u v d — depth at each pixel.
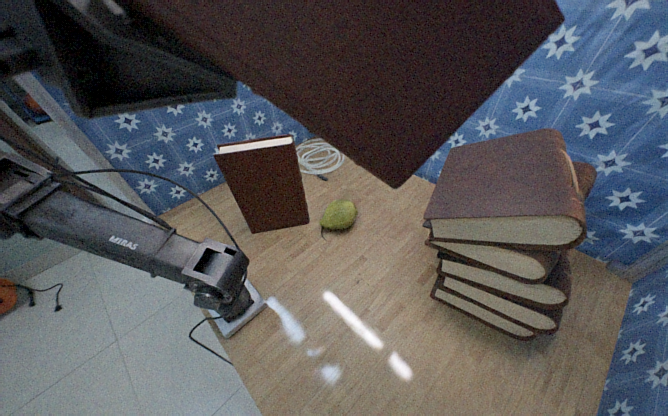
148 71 0.141
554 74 0.368
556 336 0.376
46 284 1.379
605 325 0.383
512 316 0.349
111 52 0.133
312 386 0.352
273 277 0.480
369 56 0.141
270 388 0.354
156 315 1.211
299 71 0.144
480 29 0.135
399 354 0.373
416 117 0.163
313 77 0.146
